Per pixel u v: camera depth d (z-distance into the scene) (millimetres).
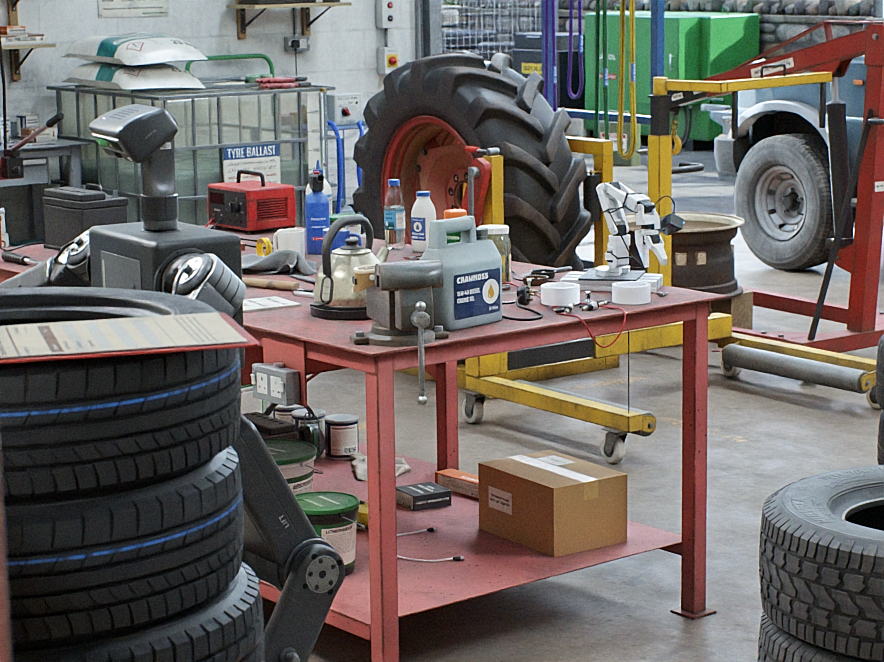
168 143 3602
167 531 2512
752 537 6394
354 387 8684
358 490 6238
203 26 11279
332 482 6336
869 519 4449
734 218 9817
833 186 8809
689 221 9986
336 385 8730
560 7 20904
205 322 2598
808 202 11363
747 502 6798
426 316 4749
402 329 4784
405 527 5830
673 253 9464
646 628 5554
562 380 8763
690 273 9464
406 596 5206
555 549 5520
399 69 9077
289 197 6911
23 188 10782
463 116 8679
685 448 5587
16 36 10361
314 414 6612
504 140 8568
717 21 18200
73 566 2434
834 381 8080
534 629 5559
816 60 8802
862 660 3902
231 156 10048
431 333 4929
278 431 6253
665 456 7428
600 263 8941
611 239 5607
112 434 2440
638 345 8372
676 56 18148
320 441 6608
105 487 2463
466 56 8864
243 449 3675
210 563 2579
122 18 10985
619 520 5632
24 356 2396
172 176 3615
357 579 5353
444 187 9202
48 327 2577
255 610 2695
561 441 7678
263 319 5256
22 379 2389
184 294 3418
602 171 8859
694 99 9444
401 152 9214
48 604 2439
